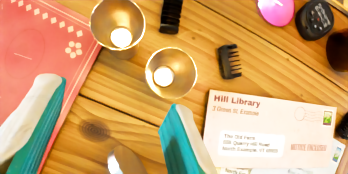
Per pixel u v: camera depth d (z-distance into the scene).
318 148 0.298
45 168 0.227
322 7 0.297
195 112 0.266
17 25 0.217
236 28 0.279
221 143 0.263
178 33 0.262
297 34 0.302
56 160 0.230
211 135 0.260
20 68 0.217
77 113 0.236
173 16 0.251
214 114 0.261
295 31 0.301
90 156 0.238
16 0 0.216
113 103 0.244
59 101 0.088
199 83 0.267
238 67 0.279
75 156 0.234
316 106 0.297
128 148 0.248
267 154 0.278
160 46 0.257
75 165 0.234
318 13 0.294
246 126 0.271
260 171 0.278
